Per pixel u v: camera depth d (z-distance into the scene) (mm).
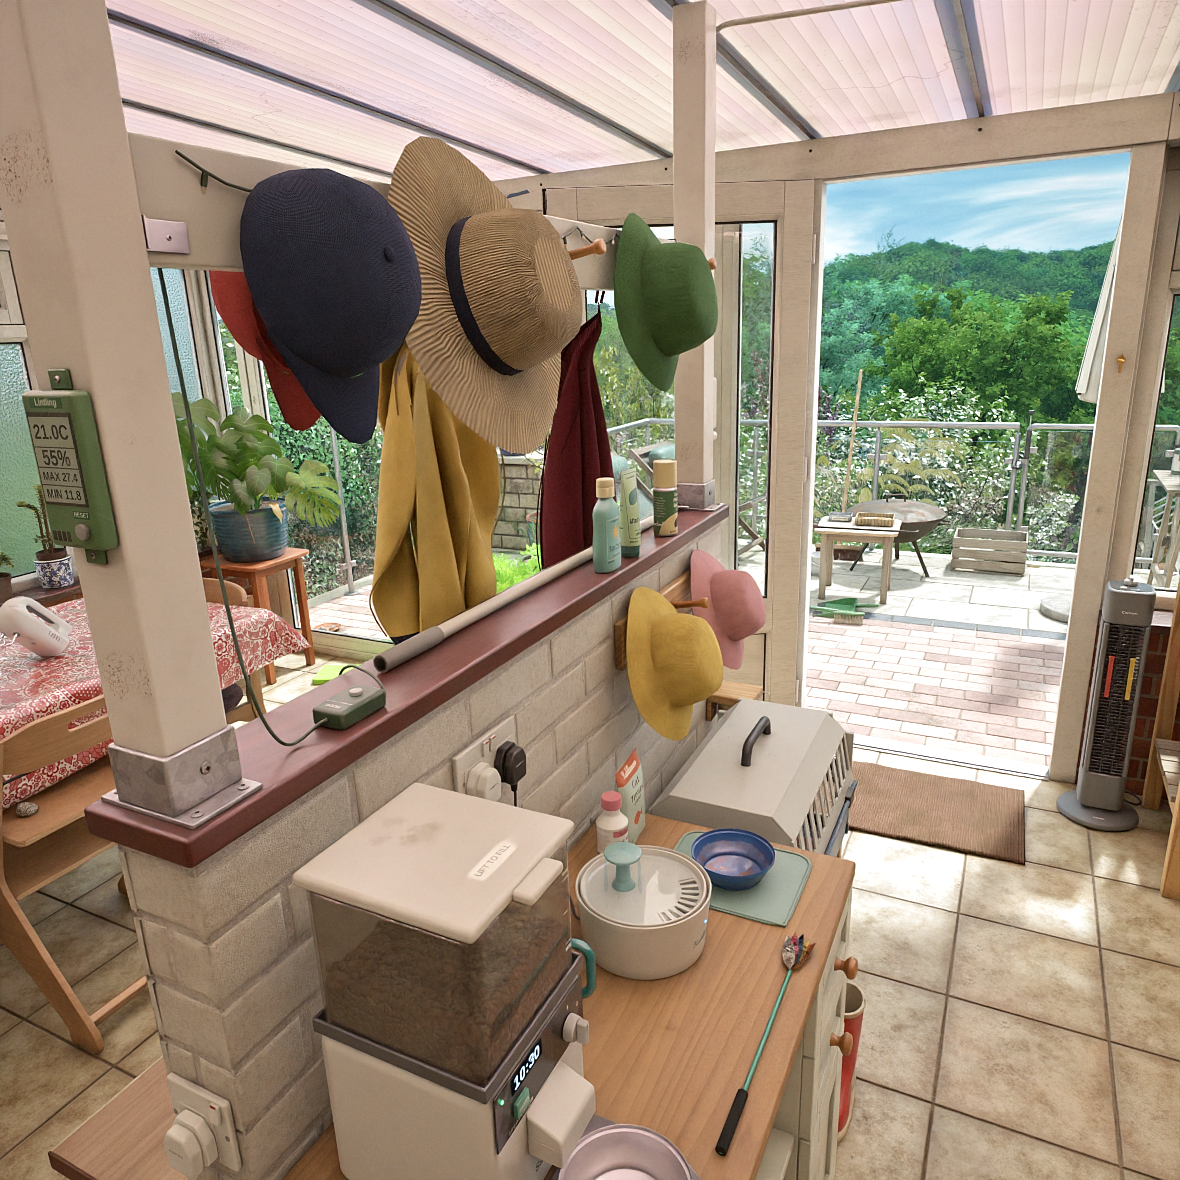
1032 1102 1777
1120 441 2637
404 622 1375
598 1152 884
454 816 867
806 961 1177
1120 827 2679
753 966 1172
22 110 614
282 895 871
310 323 772
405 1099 794
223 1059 834
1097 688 2635
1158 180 2427
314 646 4486
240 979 828
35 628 2287
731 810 1509
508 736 1224
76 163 632
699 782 1596
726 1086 988
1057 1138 1698
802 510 3137
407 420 1274
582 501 1713
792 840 1471
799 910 1280
